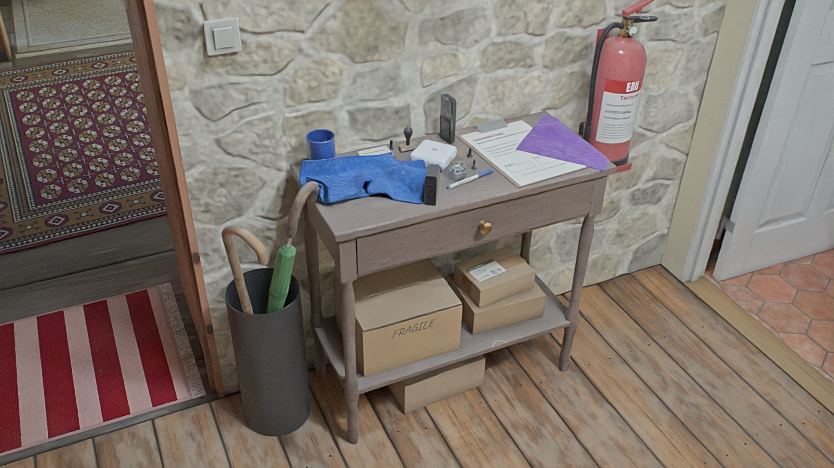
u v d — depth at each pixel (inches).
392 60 80.55
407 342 86.50
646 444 91.09
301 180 78.01
